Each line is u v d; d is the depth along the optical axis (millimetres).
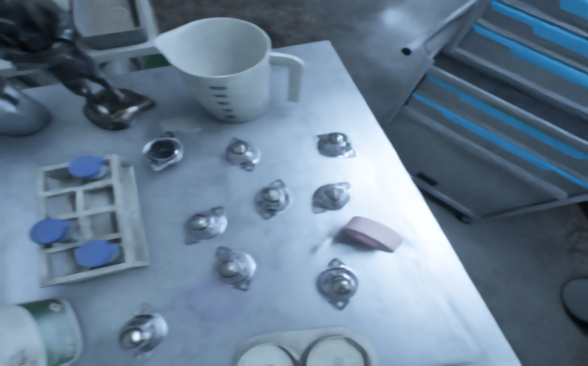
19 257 376
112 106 442
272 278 369
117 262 345
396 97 1588
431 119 908
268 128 460
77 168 354
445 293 365
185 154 439
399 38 1769
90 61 358
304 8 1866
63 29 299
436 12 1868
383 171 432
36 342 282
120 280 366
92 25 570
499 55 674
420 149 1073
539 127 691
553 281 1211
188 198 411
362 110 476
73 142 445
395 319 352
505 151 830
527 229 1300
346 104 481
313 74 506
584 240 1283
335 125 464
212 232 374
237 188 418
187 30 370
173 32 361
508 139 783
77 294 359
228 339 341
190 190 416
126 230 348
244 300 359
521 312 1162
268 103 473
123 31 516
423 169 1171
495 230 1296
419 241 391
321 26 1802
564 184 797
